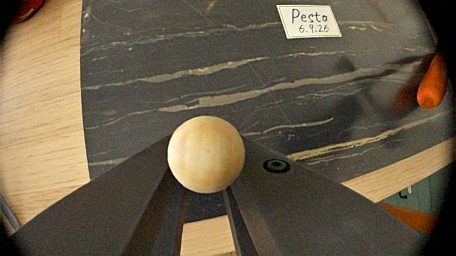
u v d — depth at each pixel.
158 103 0.134
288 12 0.153
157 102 0.134
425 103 0.141
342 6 0.161
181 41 0.141
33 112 0.126
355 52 0.155
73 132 0.127
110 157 0.127
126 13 0.140
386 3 0.171
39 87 0.128
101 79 0.132
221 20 0.146
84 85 0.131
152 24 0.141
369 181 0.143
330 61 0.151
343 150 0.143
